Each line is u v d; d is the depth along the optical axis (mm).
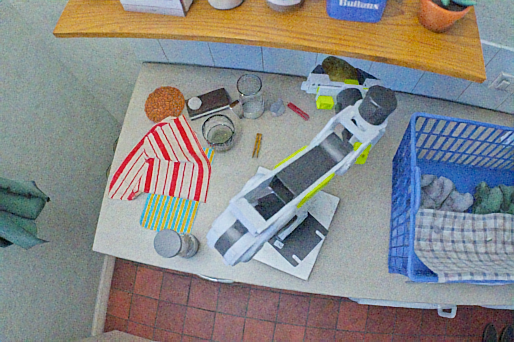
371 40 586
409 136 787
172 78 1094
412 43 582
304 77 1076
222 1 587
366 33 590
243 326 1713
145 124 1052
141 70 1109
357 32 591
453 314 1209
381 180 974
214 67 1099
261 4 617
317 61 988
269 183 598
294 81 1072
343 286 897
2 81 897
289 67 1042
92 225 1590
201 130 1038
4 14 841
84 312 1541
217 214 966
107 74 1256
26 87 1016
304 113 1029
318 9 609
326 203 947
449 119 762
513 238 837
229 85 1077
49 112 1169
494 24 689
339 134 1017
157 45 1021
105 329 1720
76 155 1394
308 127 1027
